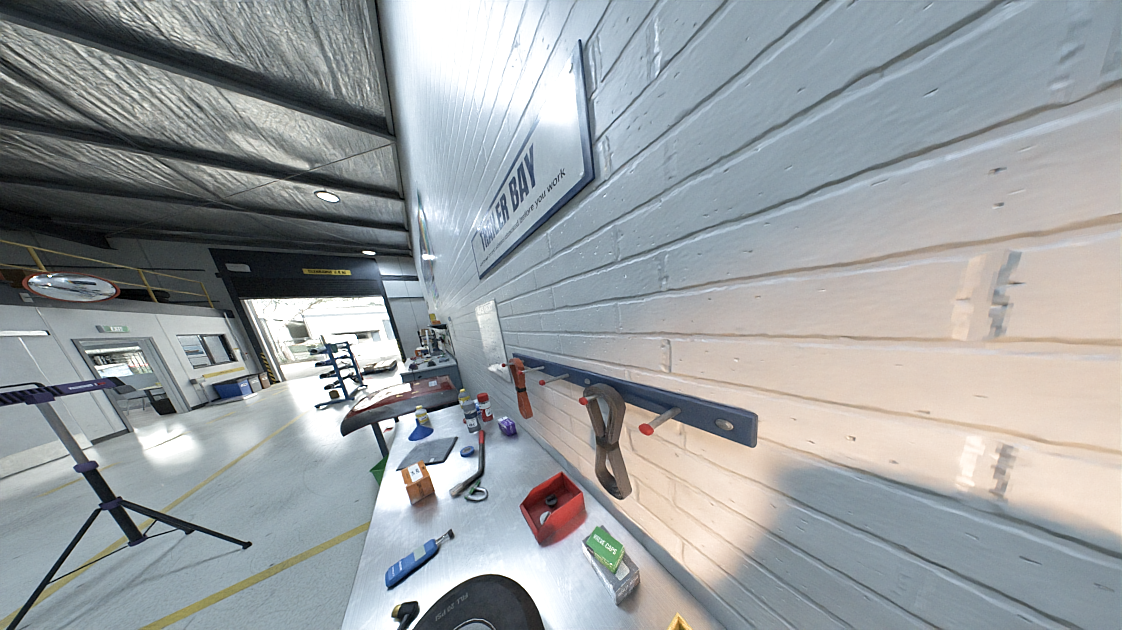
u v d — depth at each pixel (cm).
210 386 473.3
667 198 27.8
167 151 288.2
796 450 23.1
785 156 19.0
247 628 90.2
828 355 19.7
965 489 15.7
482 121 66.4
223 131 265.1
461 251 130.4
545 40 38.4
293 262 625.3
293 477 187.5
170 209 409.7
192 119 248.0
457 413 132.5
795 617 26.9
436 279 289.4
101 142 260.5
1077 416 12.4
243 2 164.6
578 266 45.3
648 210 30.2
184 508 162.4
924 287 15.2
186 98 227.2
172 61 196.9
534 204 52.1
